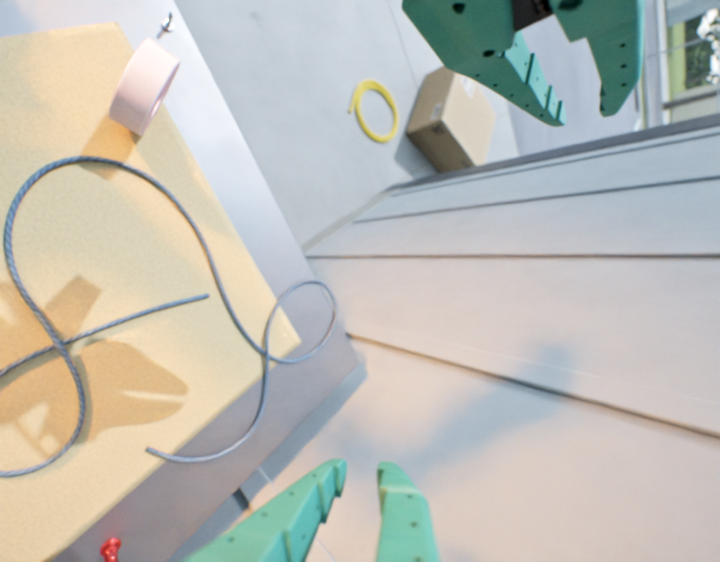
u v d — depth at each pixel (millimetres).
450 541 253
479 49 102
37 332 222
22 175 212
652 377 295
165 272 279
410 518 72
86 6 229
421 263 753
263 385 347
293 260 366
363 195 1629
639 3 78
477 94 1866
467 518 263
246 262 329
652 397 273
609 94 117
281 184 1326
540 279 510
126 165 251
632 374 307
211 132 299
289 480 374
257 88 1232
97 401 248
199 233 293
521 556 224
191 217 289
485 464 297
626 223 538
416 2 100
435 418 368
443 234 851
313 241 1360
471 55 109
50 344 227
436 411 377
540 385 338
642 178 654
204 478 307
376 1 1635
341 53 1496
